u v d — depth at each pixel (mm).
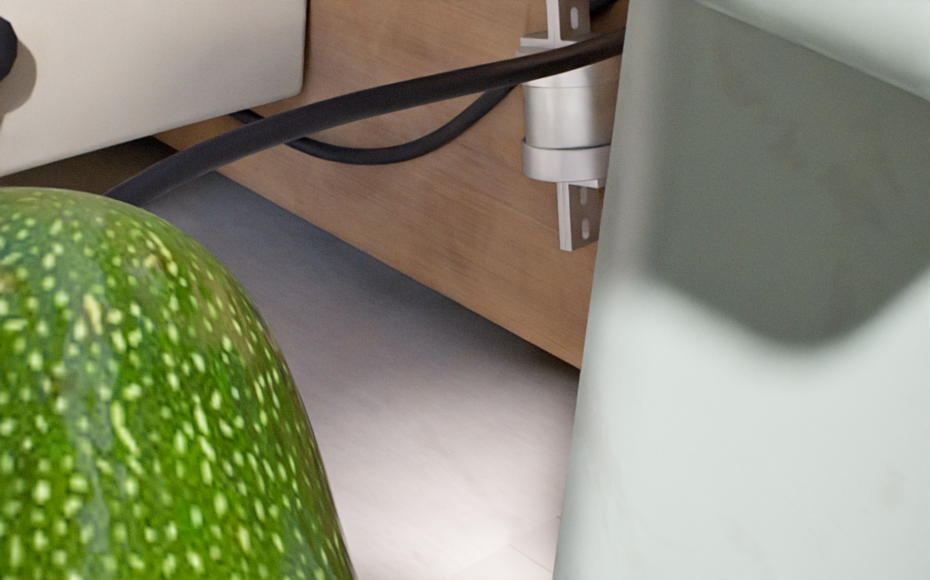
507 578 362
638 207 106
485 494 414
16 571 75
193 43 457
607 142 396
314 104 269
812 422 97
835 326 94
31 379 82
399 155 474
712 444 103
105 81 438
